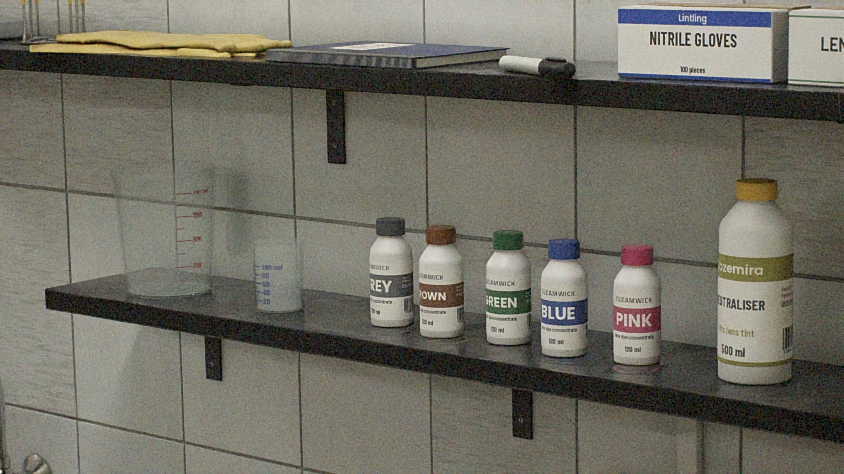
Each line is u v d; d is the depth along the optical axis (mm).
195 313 2313
